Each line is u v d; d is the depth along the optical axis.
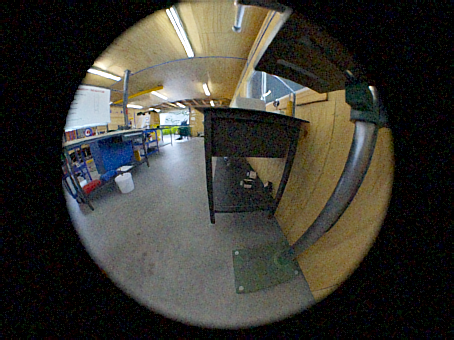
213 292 0.261
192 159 2.412
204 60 1.536
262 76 1.084
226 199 0.806
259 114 0.457
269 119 0.468
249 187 0.943
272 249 0.497
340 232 0.202
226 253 0.521
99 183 0.628
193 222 0.764
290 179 0.663
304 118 0.489
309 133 0.465
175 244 0.534
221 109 0.427
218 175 1.219
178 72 1.895
